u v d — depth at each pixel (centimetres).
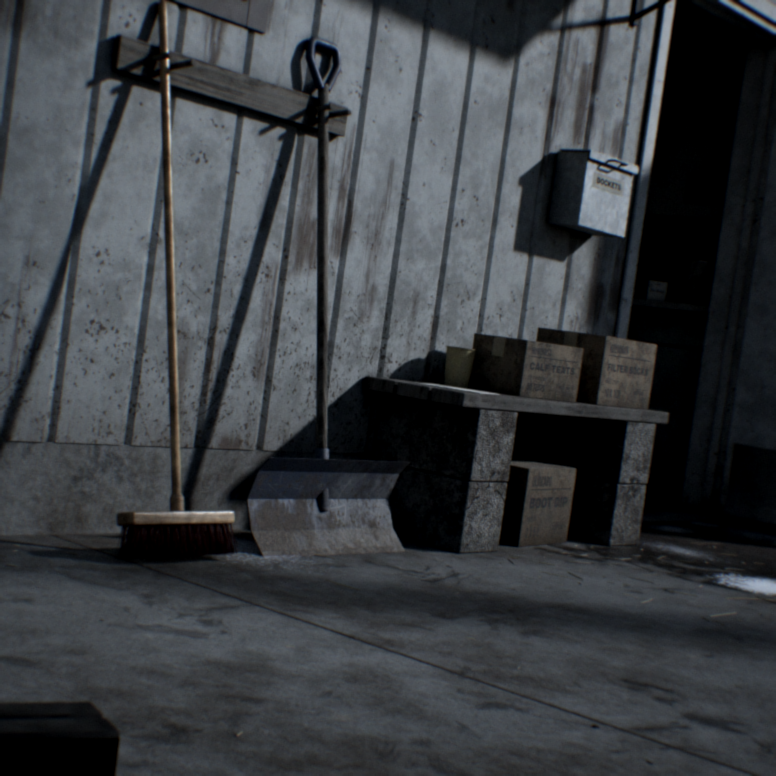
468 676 248.3
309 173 379.7
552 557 409.8
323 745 195.7
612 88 486.8
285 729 200.8
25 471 323.1
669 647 300.3
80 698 201.7
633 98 497.9
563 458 466.1
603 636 302.2
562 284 479.4
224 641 248.8
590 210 463.0
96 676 214.5
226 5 349.0
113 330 336.5
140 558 312.4
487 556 393.8
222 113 353.5
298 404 388.4
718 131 660.1
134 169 334.9
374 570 344.5
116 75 327.4
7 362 315.1
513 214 452.8
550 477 431.4
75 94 319.4
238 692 216.8
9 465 319.5
